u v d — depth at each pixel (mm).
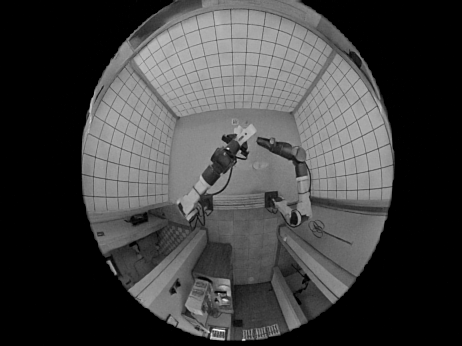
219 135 847
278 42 240
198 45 257
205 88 614
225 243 1419
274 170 789
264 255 1352
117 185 198
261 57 372
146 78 286
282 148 360
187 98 672
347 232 239
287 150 350
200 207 523
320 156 566
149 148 518
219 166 288
